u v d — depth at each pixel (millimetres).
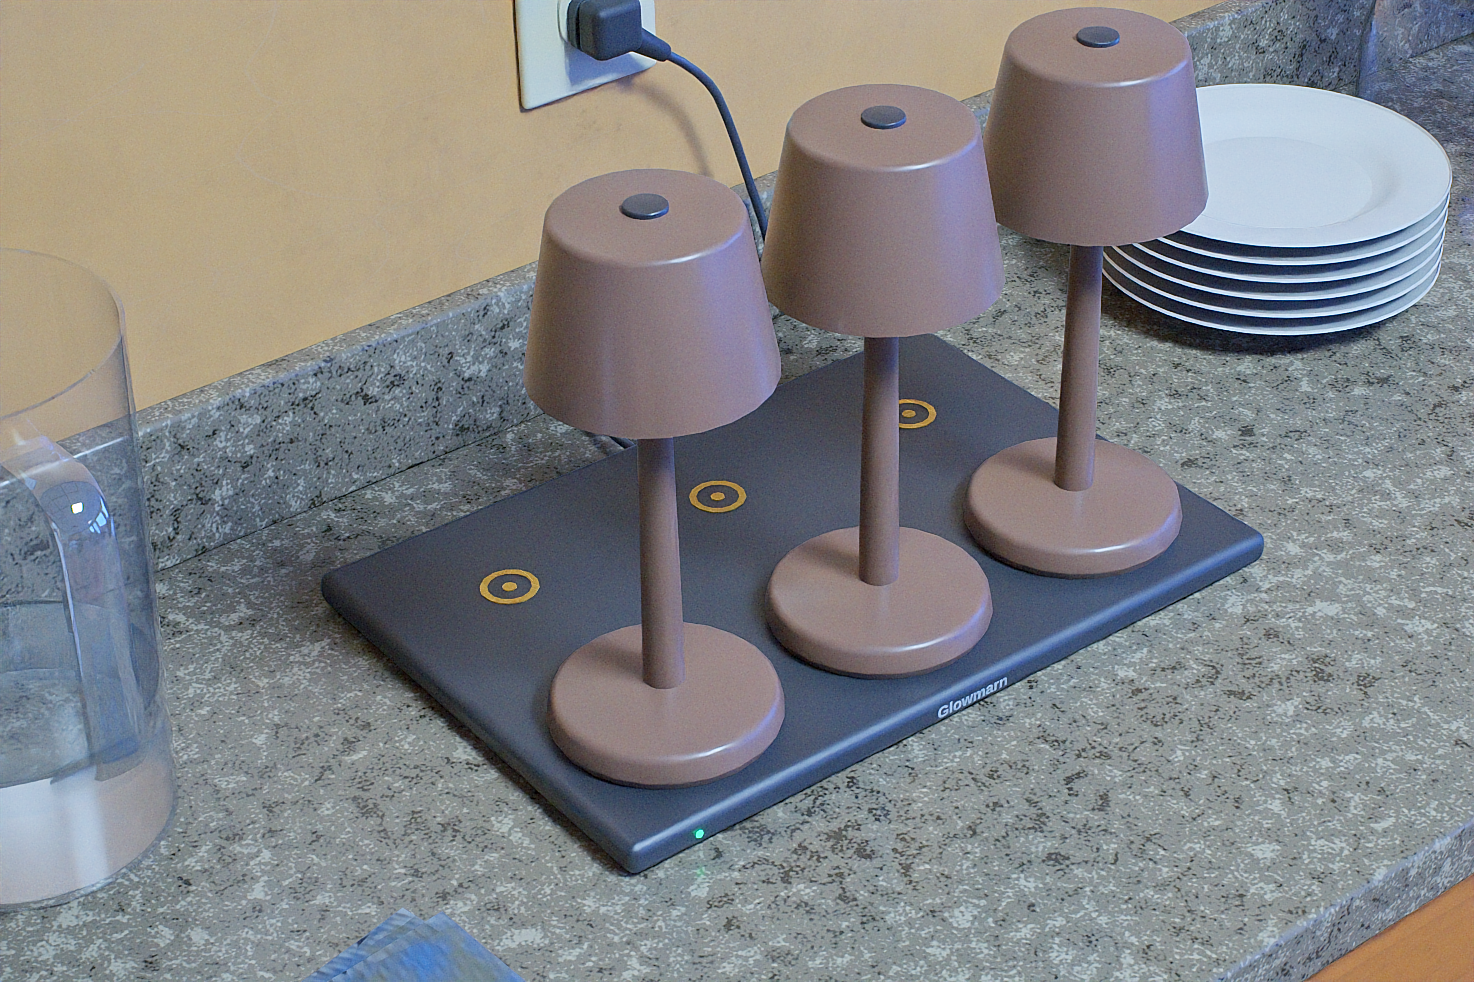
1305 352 1324
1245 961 989
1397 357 1318
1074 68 1048
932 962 990
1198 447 1258
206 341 1179
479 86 1209
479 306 1238
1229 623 1150
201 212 1150
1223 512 1188
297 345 1209
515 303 1250
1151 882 1022
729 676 1074
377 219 1206
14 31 1064
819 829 1050
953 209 1001
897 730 1080
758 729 1053
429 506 1231
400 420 1238
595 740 1047
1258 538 1174
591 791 1045
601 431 962
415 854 1043
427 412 1246
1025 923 1006
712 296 947
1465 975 1121
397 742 1097
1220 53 1475
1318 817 1050
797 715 1080
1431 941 1091
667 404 955
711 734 1047
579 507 1200
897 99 1029
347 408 1217
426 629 1130
